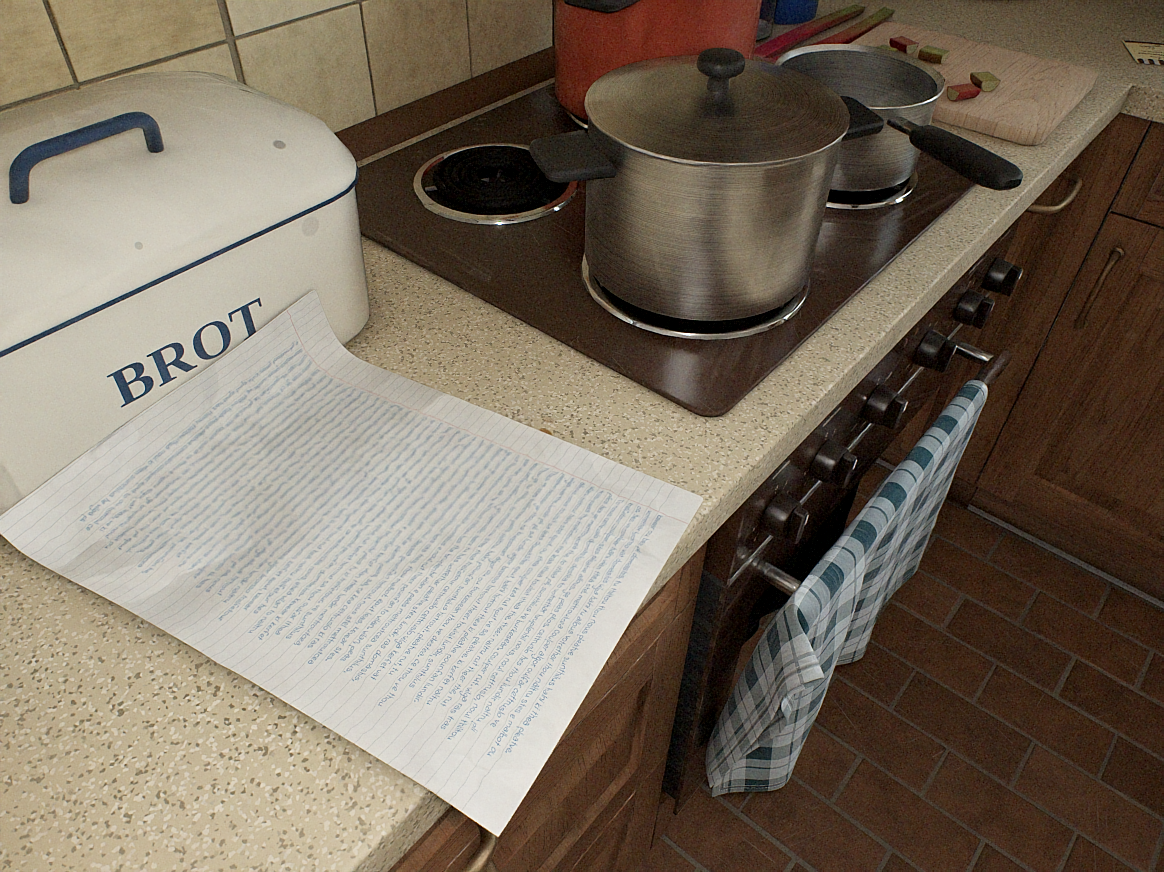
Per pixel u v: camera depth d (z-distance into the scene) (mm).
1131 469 1461
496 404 664
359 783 447
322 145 618
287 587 534
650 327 725
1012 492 1637
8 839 425
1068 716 1464
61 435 548
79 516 568
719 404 658
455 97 1035
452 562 552
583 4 851
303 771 452
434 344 717
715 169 618
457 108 1037
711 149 620
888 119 823
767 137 631
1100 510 1540
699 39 903
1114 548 1559
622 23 894
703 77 697
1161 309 1300
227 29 799
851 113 729
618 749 814
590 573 547
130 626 514
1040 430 1532
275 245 608
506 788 452
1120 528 1530
